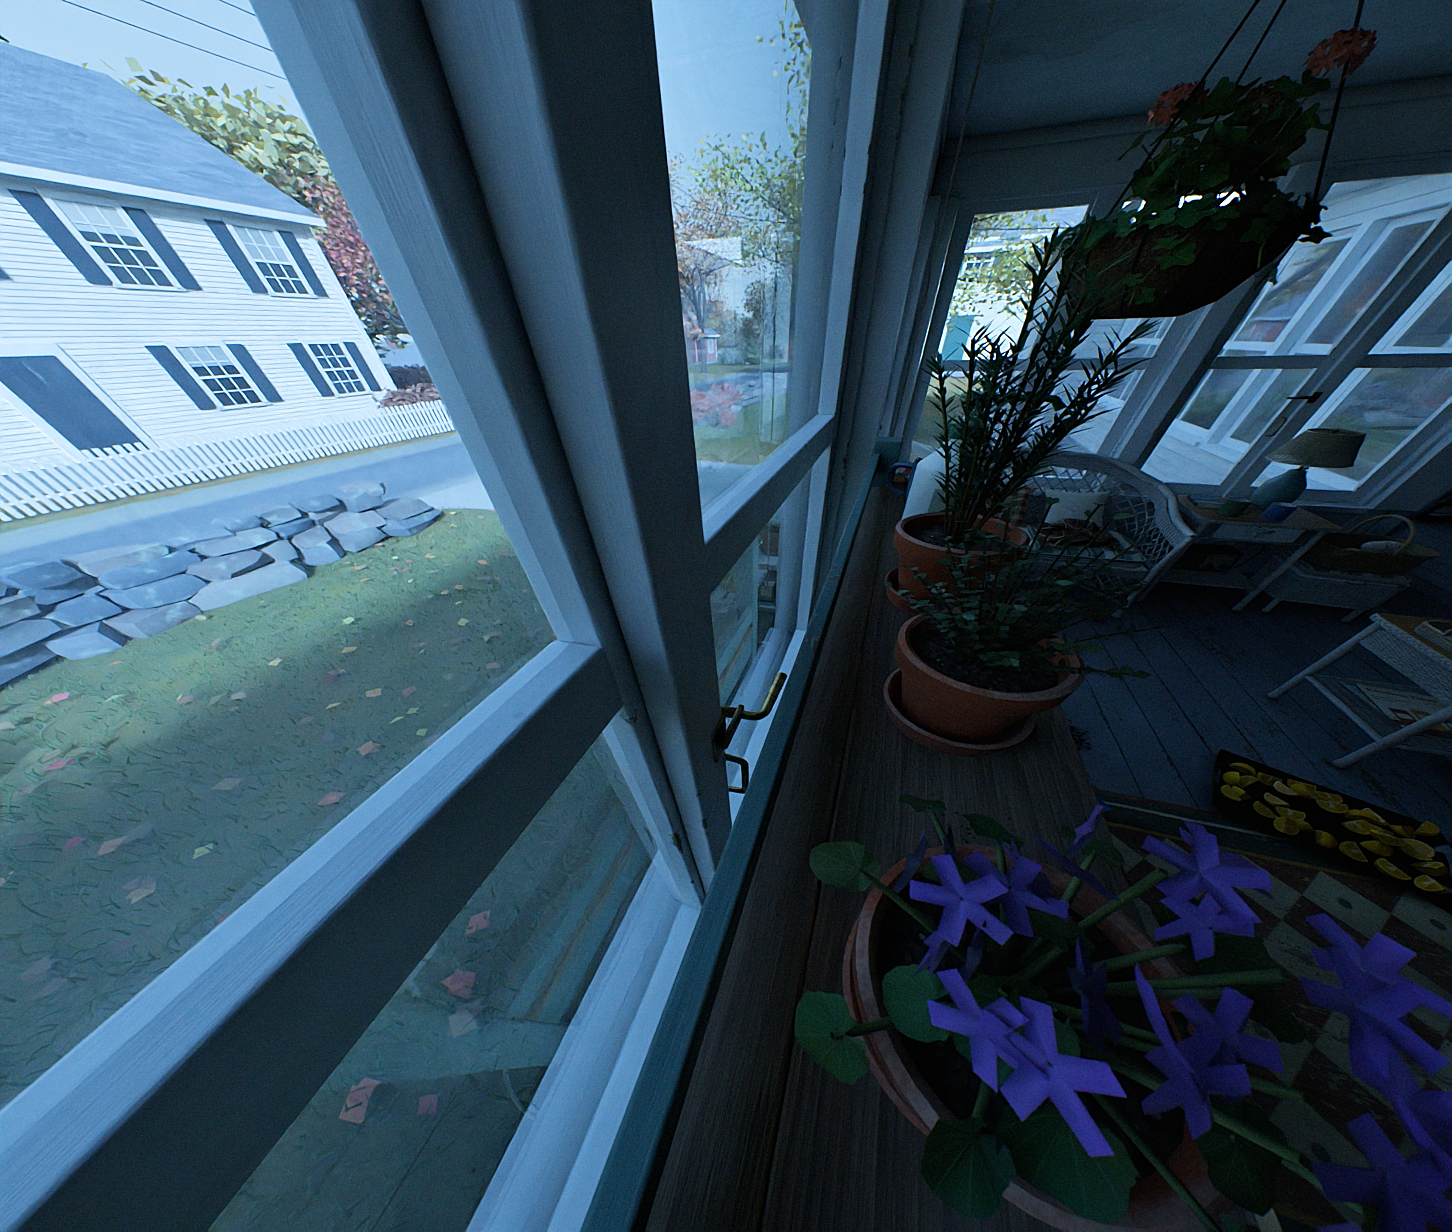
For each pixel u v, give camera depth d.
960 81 1.378
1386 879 1.233
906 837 0.248
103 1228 0.092
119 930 1.592
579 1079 0.390
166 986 0.112
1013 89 1.432
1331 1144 0.840
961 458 0.351
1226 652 2.100
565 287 0.126
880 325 0.810
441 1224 0.239
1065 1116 0.075
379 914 0.139
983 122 1.656
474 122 0.106
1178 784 1.505
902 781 0.279
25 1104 0.095
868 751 0.300
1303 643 2.142
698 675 0.302
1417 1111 0.077
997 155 1.801
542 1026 0.301
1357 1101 0.885
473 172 0.116
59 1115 0.093
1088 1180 0.094
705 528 0.370
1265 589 2.370
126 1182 0.094
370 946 0.138
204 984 0.112
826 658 0.387
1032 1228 0.140
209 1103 0.106
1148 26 1.149
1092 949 0.118
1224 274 0.609
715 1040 0.179
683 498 0.216
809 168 0.437
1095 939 0.155
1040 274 0.263
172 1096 0.099
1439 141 1.514
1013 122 1.664
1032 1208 0.103
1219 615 2.366
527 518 0.180
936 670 0.254
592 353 0.137
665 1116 0.120
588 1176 0.472
